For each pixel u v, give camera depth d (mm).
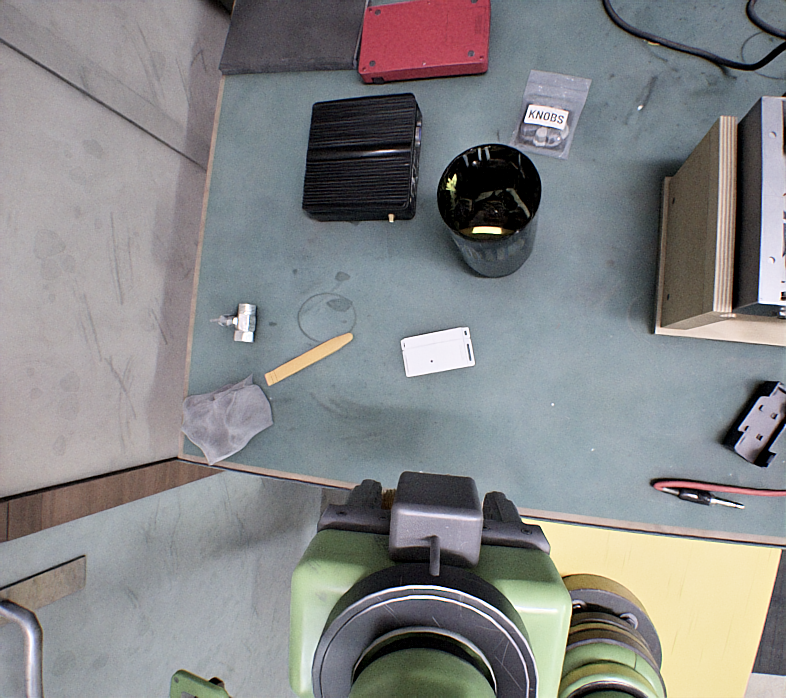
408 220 488
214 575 743
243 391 500
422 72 477
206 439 510
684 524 399
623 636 448
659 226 419
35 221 423
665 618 533
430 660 105
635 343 421
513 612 123
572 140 447
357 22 506
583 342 434
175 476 635
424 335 463
